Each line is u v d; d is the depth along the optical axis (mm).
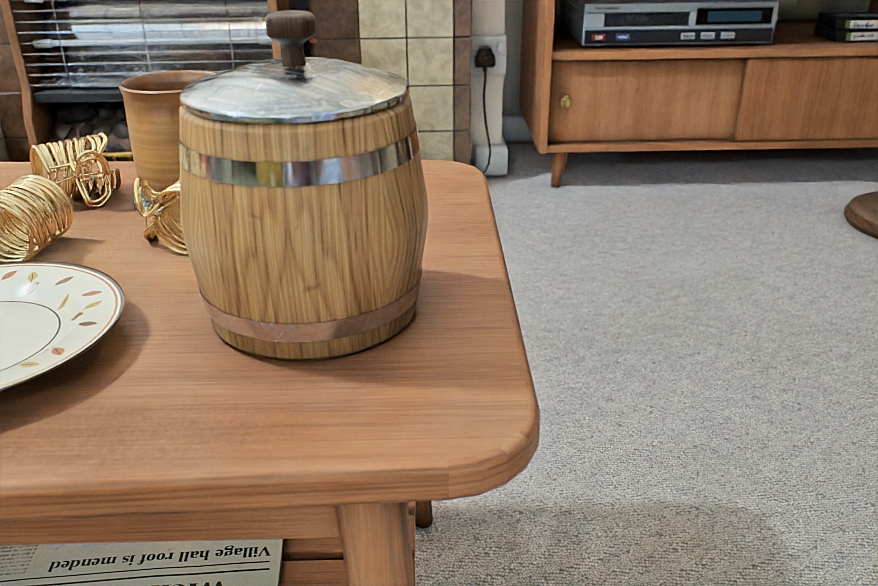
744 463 1037
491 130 2030
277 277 412
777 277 1522
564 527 937
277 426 394
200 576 634
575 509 964
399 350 457
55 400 416
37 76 1699
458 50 1811
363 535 411
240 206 401
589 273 1547
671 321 1374
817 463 1035
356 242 413
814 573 871
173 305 510
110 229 625
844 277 1519
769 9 1797
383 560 419
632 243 1673
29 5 1671
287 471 365
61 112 1754
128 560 648
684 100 1880
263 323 430
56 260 573
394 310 453
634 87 1864
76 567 643
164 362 448
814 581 861
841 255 1608
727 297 1451
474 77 1970
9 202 544
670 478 1012
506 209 1856
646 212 1830
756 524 938
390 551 418
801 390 1184
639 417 1128
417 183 443
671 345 1303
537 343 1313
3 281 509
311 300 421
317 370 439
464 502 977
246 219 402
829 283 1497
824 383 1200
